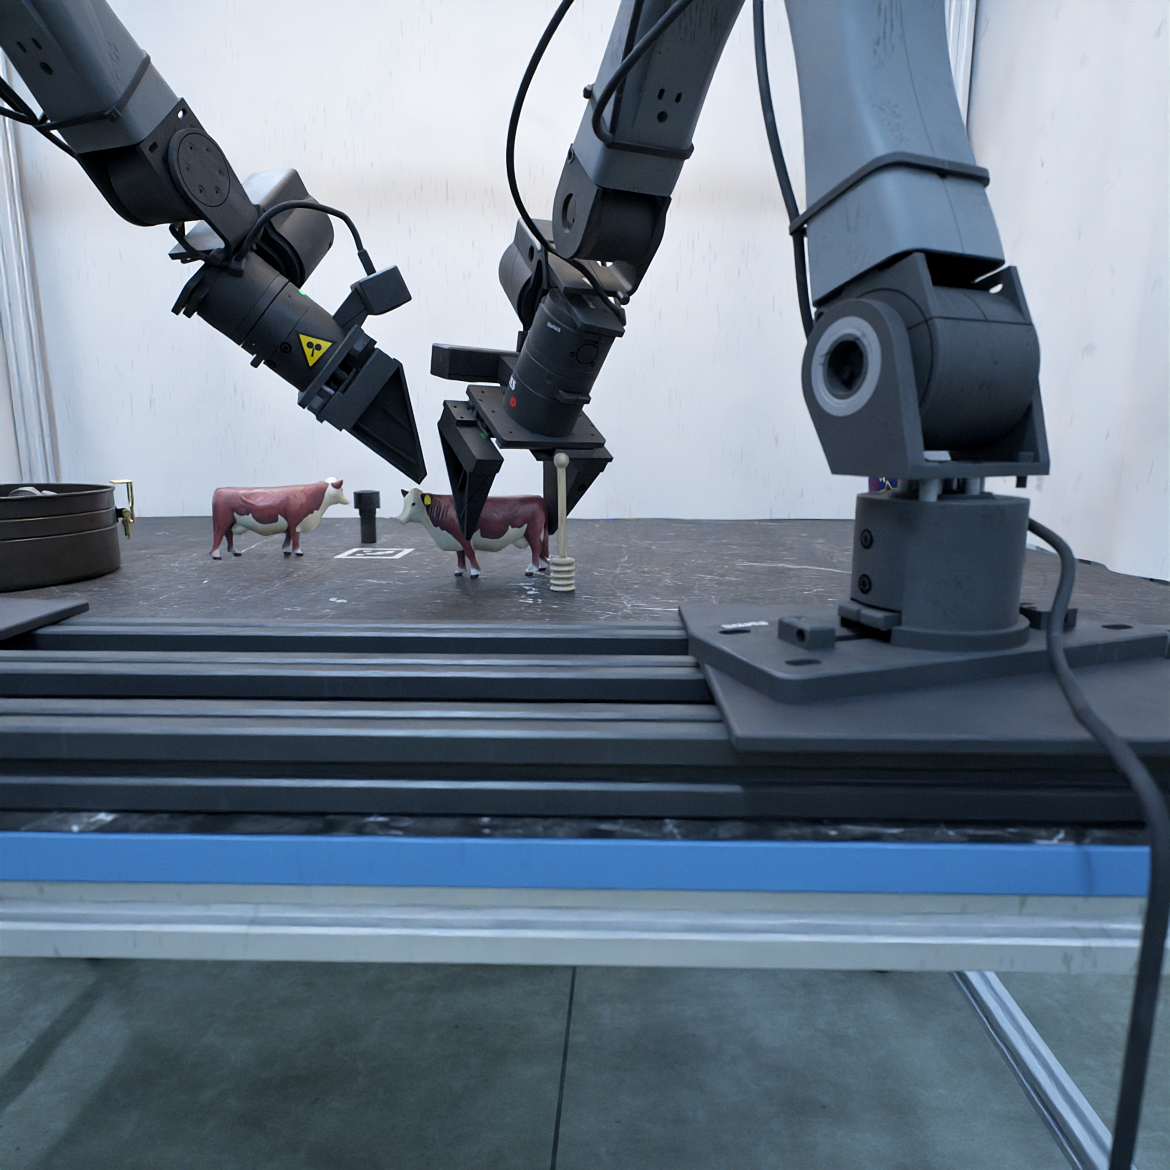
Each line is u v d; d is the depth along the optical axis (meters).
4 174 1.102
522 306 0.627
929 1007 1.205
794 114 1.107
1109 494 0.786
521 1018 1.181
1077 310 0.838
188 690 0.330
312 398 0.588
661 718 0.279
